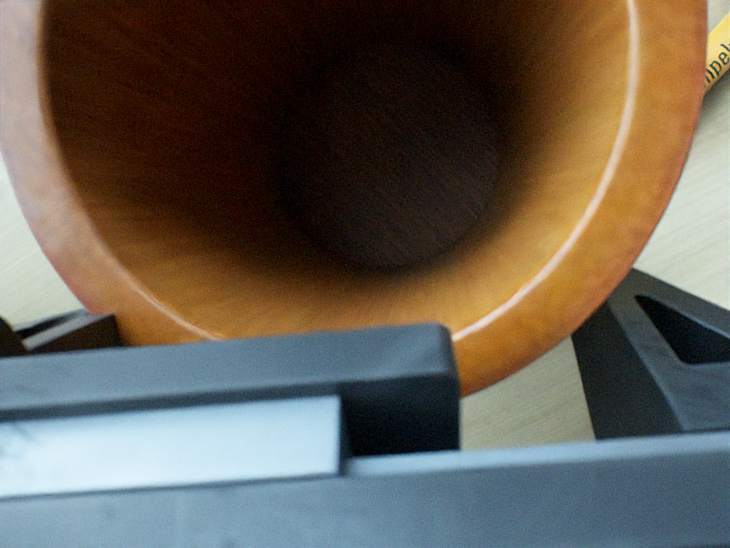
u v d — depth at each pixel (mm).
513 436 238
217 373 50
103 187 95
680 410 69
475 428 239
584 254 78
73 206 86
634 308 87
